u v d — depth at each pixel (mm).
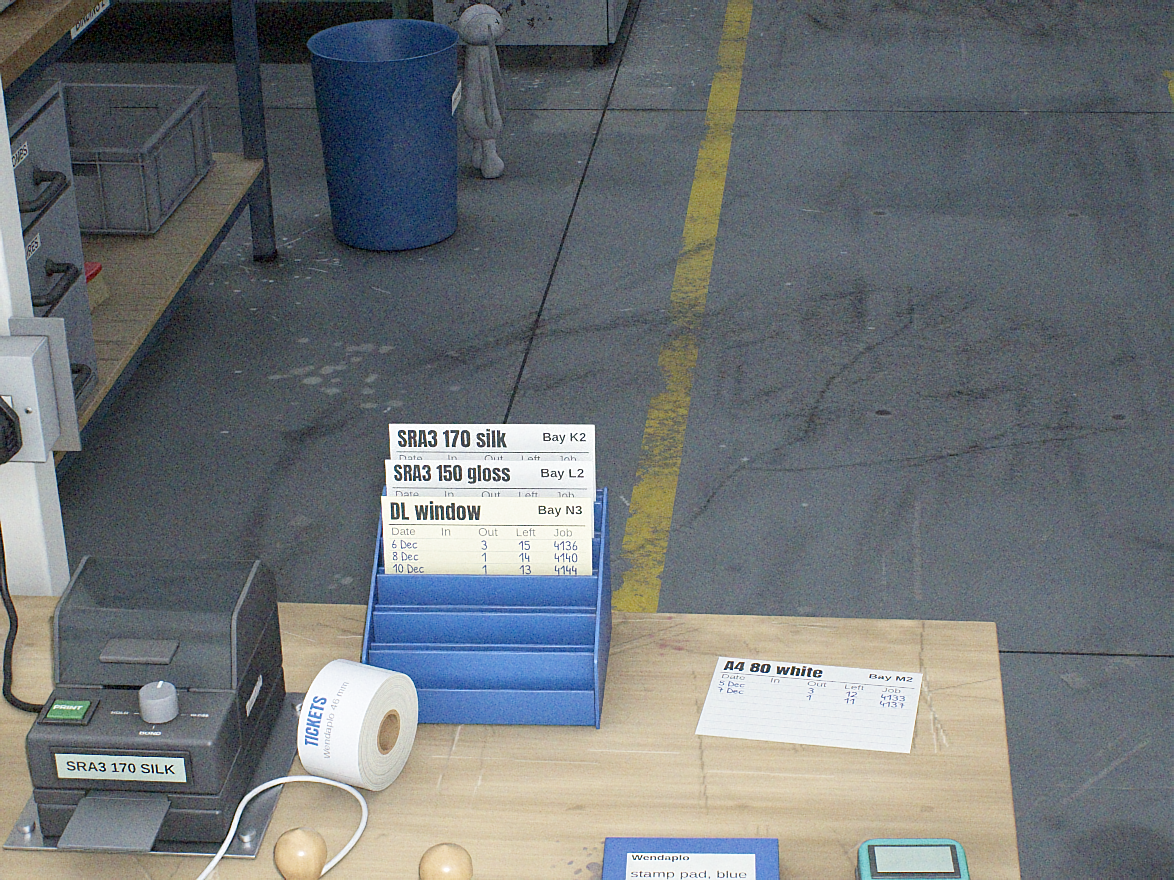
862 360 4328
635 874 1478
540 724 1662
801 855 1519
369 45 4981
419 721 1668
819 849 1524
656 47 6181
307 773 1620
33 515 1851
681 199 5130
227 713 1542
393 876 1511
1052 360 4304
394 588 1696
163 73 6096
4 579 1801
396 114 4755
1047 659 3365
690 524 3767
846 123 5569
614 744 1642
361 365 4372
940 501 3815
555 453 1714
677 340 4432
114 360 3868
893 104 5690
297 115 5745
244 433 4121
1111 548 3656
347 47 4960
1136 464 3914
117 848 1485
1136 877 2898
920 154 5354
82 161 4326
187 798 1528
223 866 1525
